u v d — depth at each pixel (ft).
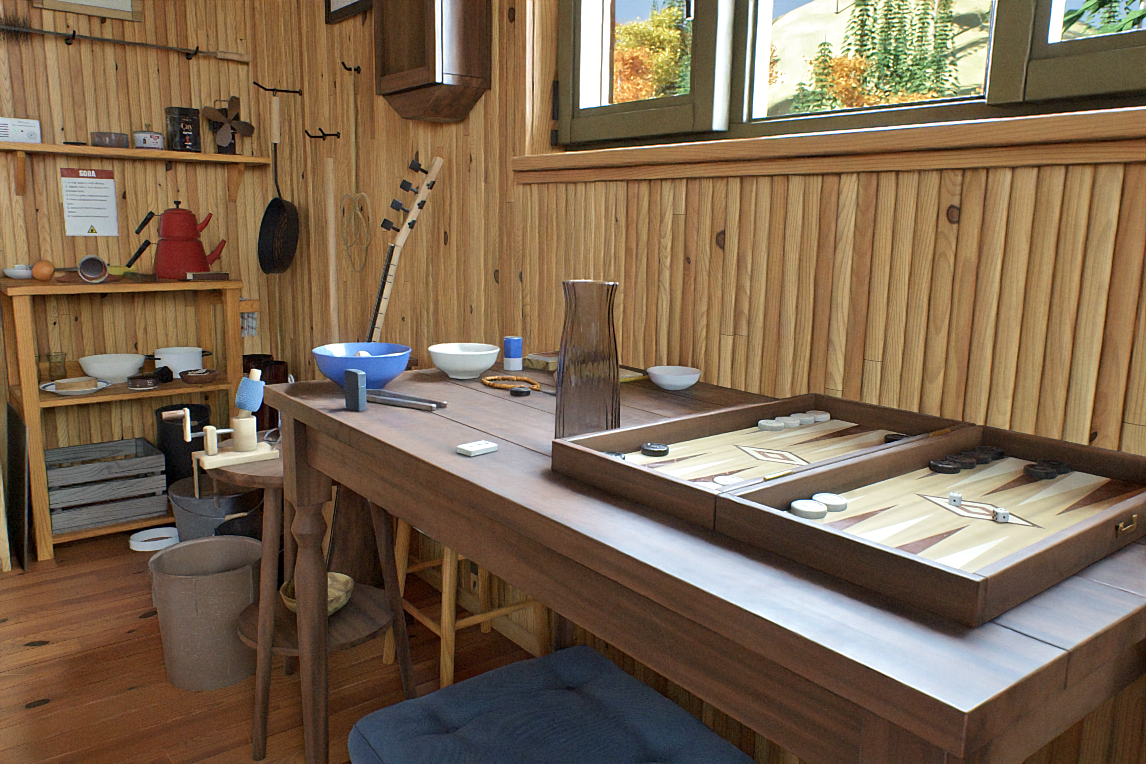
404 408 4.234
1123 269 3.378
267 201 10.508
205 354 9.831
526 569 3.094
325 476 4.761
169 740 5.696
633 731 4.664
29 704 6.091
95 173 9.376
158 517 9.217
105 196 9.464
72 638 7.023
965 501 2.904
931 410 4.054
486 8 6.494
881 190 4.145
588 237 5.886
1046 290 3.609
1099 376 3.485
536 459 3.386
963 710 1.700
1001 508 2.728
